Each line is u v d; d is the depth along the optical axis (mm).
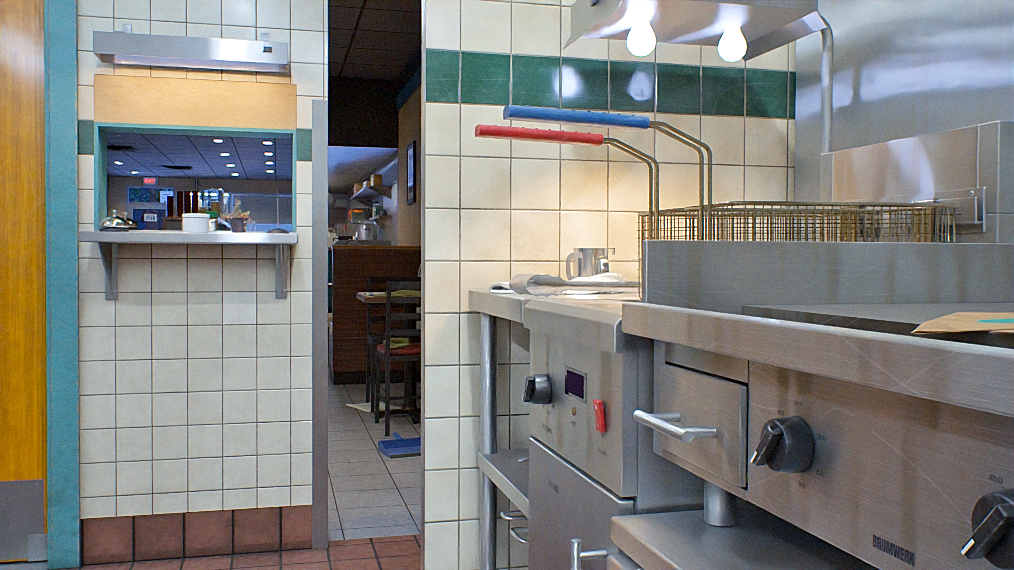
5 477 2848
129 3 2859
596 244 1944
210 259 2935
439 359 1865
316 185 3011
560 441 1281
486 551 1841
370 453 4514
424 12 1847
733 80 2016
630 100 1956
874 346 591
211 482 2951
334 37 7096
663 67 1974
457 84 1862
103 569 2827
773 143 2044
